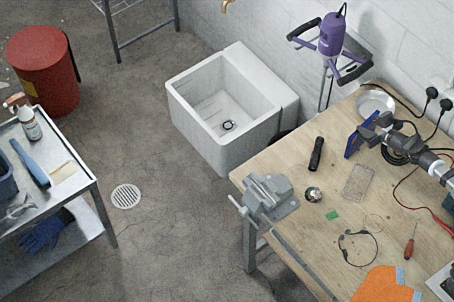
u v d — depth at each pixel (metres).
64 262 3.163
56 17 4.082
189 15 3.919
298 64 3.150
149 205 3.332
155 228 3.259
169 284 3.094
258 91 3.344
